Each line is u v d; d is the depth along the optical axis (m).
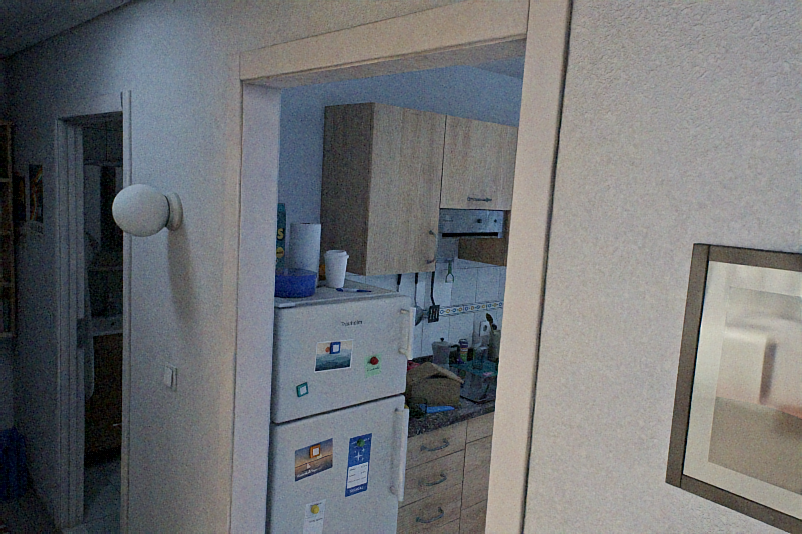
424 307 3.215
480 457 2.757
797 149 0.727
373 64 1.282
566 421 0.968
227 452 1.794
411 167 2.580
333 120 2.604
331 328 2.021
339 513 2.158
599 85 0.903
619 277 0.893
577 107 0.931
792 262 0.717
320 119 2.640
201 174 1.872
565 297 0.959
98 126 4.009
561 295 0.964
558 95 0.939
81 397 3.176
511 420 1.030
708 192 0.799
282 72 1.495
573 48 0.932
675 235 0.832
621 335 0.894
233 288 1.726
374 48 1.243
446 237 2.816
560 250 0.962
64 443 3.155
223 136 1.758
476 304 3.491
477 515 2.800
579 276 0.940
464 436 2.661
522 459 1.017
